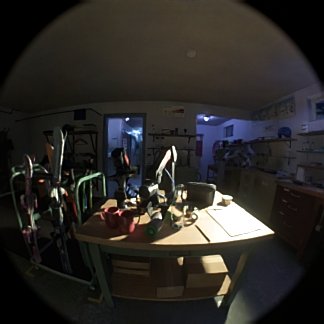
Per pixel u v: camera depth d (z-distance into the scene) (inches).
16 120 86.30
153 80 69.90
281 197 50.85
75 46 35.68
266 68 42.80
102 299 26.00
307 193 35.84
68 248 38.60
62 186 24.44
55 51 34.92
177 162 108.95
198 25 29.63
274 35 24.46
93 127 97.44
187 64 52.76
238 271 23.48
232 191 114.14
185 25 30.32
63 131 30.78
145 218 27.94
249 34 28.17
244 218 26.61
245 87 64.90
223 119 143.29
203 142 185.94
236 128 128.87
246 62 43.23
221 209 32.31
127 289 25.98
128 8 23.63
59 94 75.60
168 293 24.29
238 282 22.80
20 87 51.42
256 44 31.48
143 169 109.57
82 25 26.69
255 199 75.96
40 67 41.39
